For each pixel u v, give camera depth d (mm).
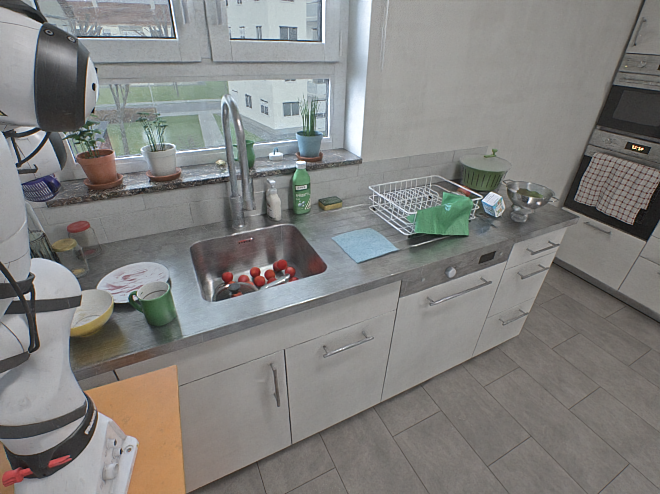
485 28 1511
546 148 2170
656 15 1858
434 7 1351
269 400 1179
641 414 1659
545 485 1377
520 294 1712
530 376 1847
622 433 1573
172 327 870
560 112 2057
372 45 1313
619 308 2359
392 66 1395
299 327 1065
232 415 1127
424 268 1163
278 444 1350
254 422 1203
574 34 1786
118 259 1123
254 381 1093
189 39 1155
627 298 2384
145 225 1244
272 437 1305
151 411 676
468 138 1801
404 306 1277
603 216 2353
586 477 1404
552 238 1573
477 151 1871
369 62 1341
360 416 1623
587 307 2360
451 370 1870
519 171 2155
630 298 2367
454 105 1647
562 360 1948
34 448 462
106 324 869
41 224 1086
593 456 1480
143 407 682
